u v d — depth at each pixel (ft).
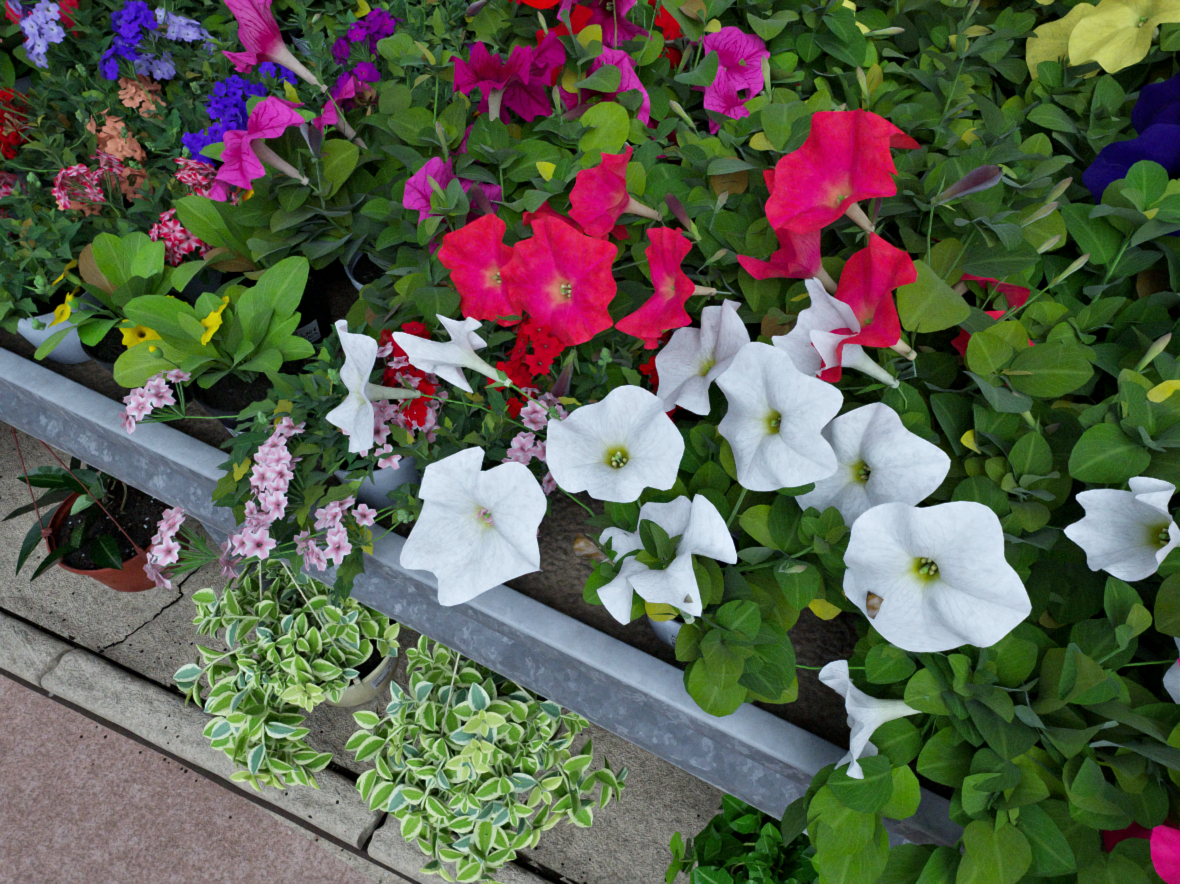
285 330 2.472
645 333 1.947
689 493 2.098
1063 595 1.904
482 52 2.474
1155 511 1.664
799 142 2.203
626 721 2.309
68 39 3.399
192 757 4.000
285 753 3.421
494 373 2.064
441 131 2.546
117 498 4.084
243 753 3.286
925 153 2.669
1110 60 2.728
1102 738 1.649
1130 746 1.590
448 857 3.102
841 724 2.146
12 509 5.026
